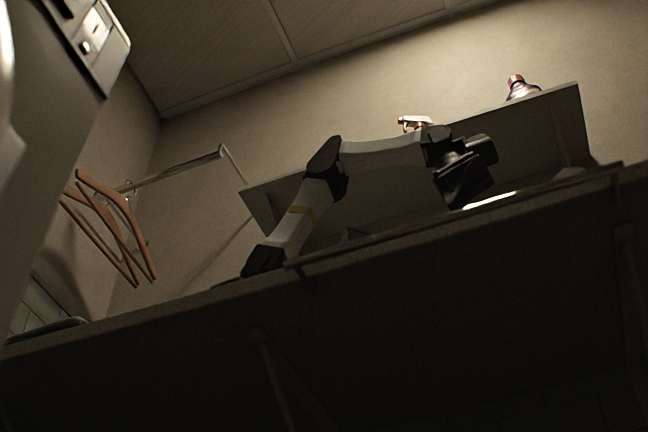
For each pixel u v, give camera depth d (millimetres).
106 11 970
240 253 1977
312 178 1407
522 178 1754
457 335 1170
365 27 2536
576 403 1248
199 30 2526
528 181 1738
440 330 1159
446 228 1021
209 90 2709
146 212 2338
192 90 2706
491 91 2078
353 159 1439
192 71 2647
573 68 2006
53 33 814
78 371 1233
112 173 2295
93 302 1969
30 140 714
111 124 2379
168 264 2073
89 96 864
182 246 2112
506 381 1275
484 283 1080
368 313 1124
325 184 1392
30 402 1313
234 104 2657
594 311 1139
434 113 2107
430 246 1021
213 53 2596
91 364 1217
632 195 960
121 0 2426
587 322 1159
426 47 2416
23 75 730
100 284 2034
